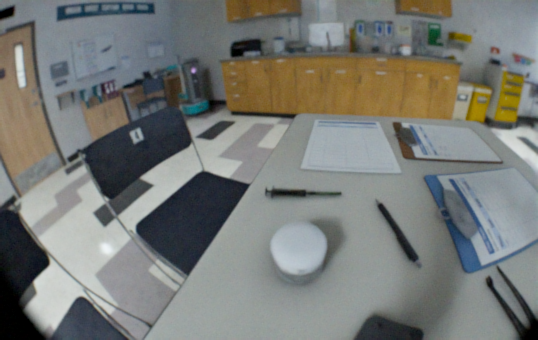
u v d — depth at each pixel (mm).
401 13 2075
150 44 2937
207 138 2246
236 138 2210
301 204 302
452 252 157
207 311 131
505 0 1315
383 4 2194
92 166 421
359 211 272
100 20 1848
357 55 2036
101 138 475
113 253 686
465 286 102
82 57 1693
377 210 267
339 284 165
